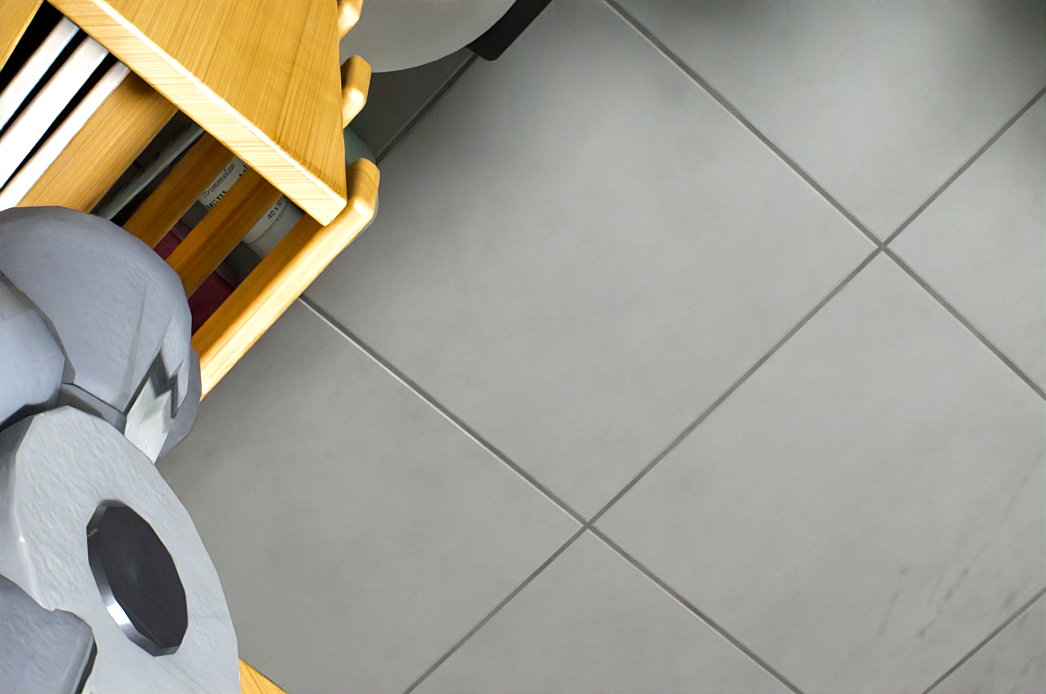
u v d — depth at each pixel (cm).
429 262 153.5
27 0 47.2
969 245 151.7
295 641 167.8
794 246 152.1
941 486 160.3
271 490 161.9
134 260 12.1
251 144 51.5
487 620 166.4
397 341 156.2
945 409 157.4
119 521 10.2
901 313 154.2
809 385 156.9
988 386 156.5
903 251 152.1
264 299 54.1
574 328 155.4
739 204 150.9
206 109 51.2
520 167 150.2
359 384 157.8
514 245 152.7
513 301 154.6
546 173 150.3
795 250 152.3
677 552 163.3
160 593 10.3
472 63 147.0
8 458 9.8
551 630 166.7
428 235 152.6
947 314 154.1
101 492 10.3
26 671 9.0
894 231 151.4
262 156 51.7
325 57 58.2
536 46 146.3
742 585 164.5
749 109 147.8
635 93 147.6
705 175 150.0
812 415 157.9
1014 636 166.0
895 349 155.4
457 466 160.6
